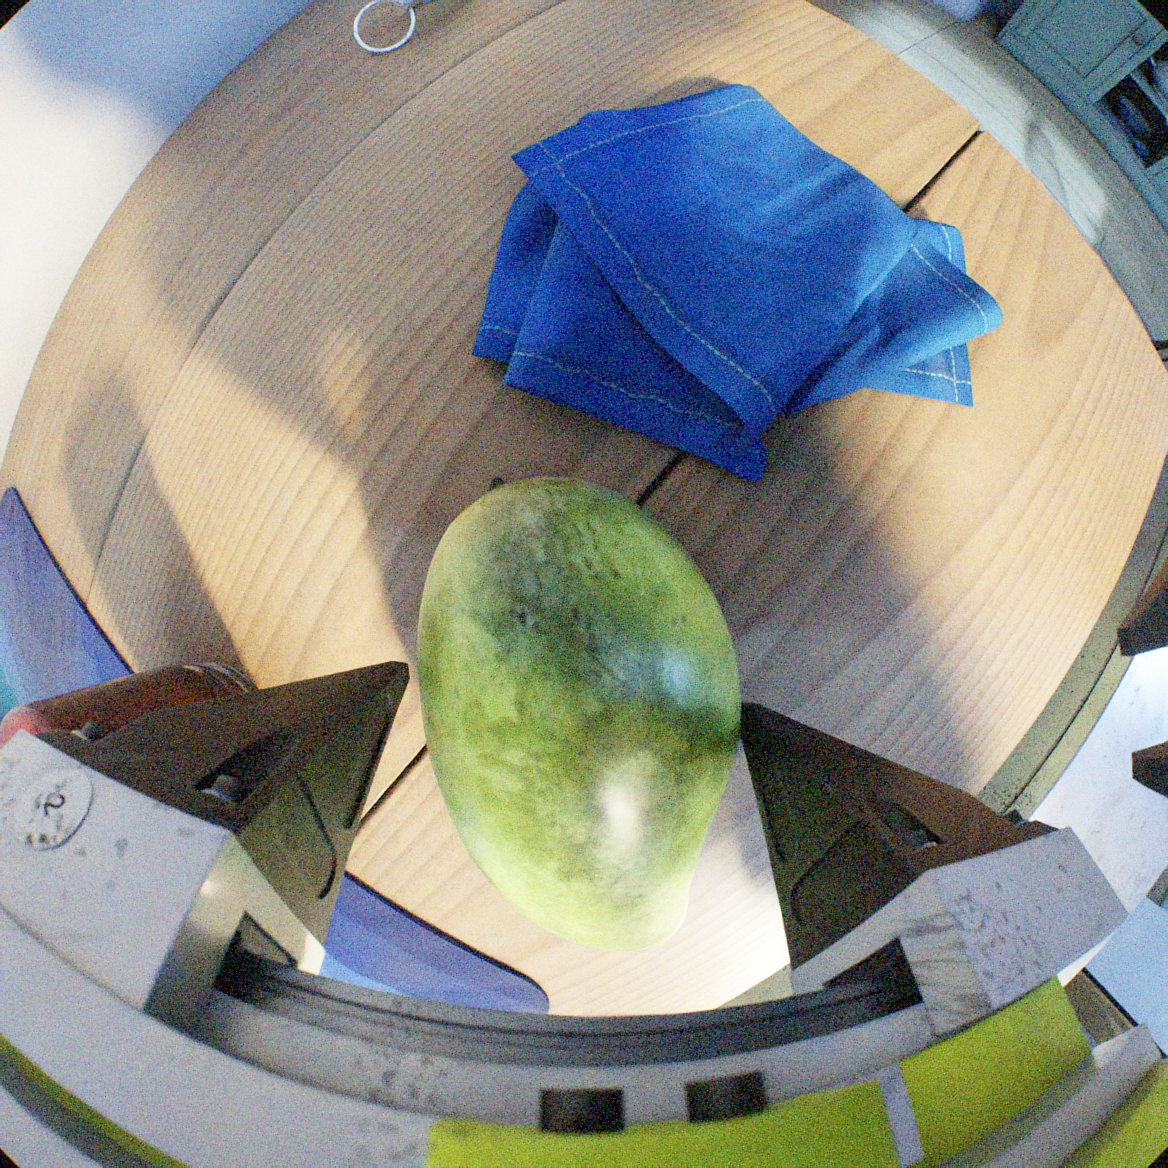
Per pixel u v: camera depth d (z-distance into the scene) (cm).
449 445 12.9
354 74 11.0
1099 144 53.8
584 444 12.6
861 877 5.2
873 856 5.1
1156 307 64.3
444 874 14.8
